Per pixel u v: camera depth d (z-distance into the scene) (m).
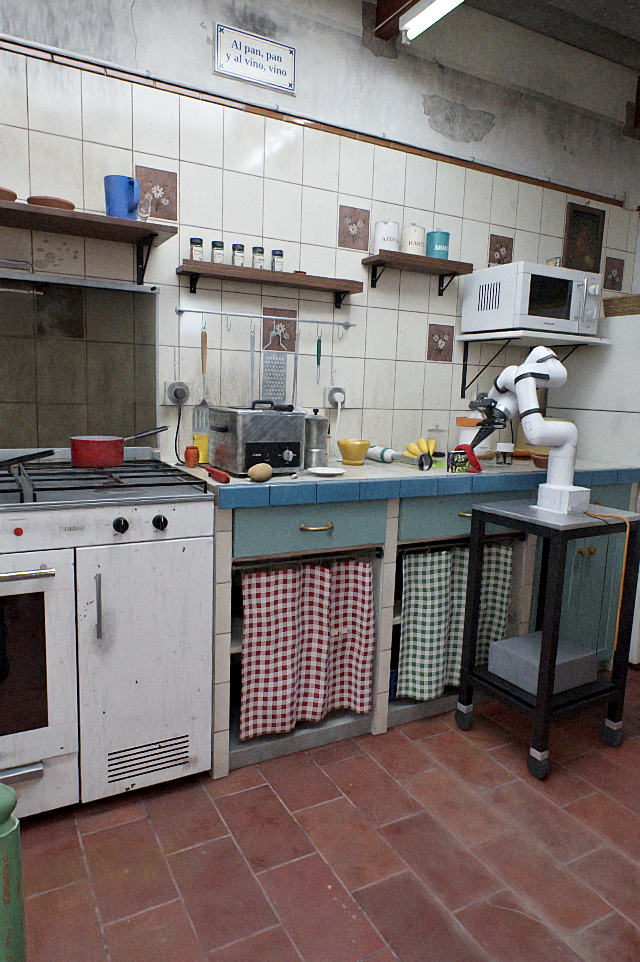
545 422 1.979
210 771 1.899
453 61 2.573
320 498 1.884
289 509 1.857
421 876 1.541
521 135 2.793
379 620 2.100
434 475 2.129
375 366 2.612
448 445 2.858
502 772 1.975
